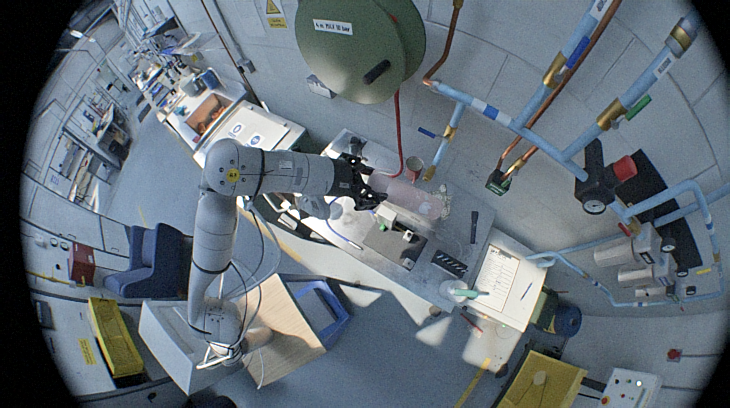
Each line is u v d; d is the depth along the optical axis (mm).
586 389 778
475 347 1463
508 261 968
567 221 684
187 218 1808
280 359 716
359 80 484
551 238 849
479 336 1467
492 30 332
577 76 286
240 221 1818
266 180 252
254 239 1761
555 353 1222
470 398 1281
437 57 482
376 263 853
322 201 347
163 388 637
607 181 274
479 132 638
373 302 1608
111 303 645
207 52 1022
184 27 770
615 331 881
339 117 1041
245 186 226
